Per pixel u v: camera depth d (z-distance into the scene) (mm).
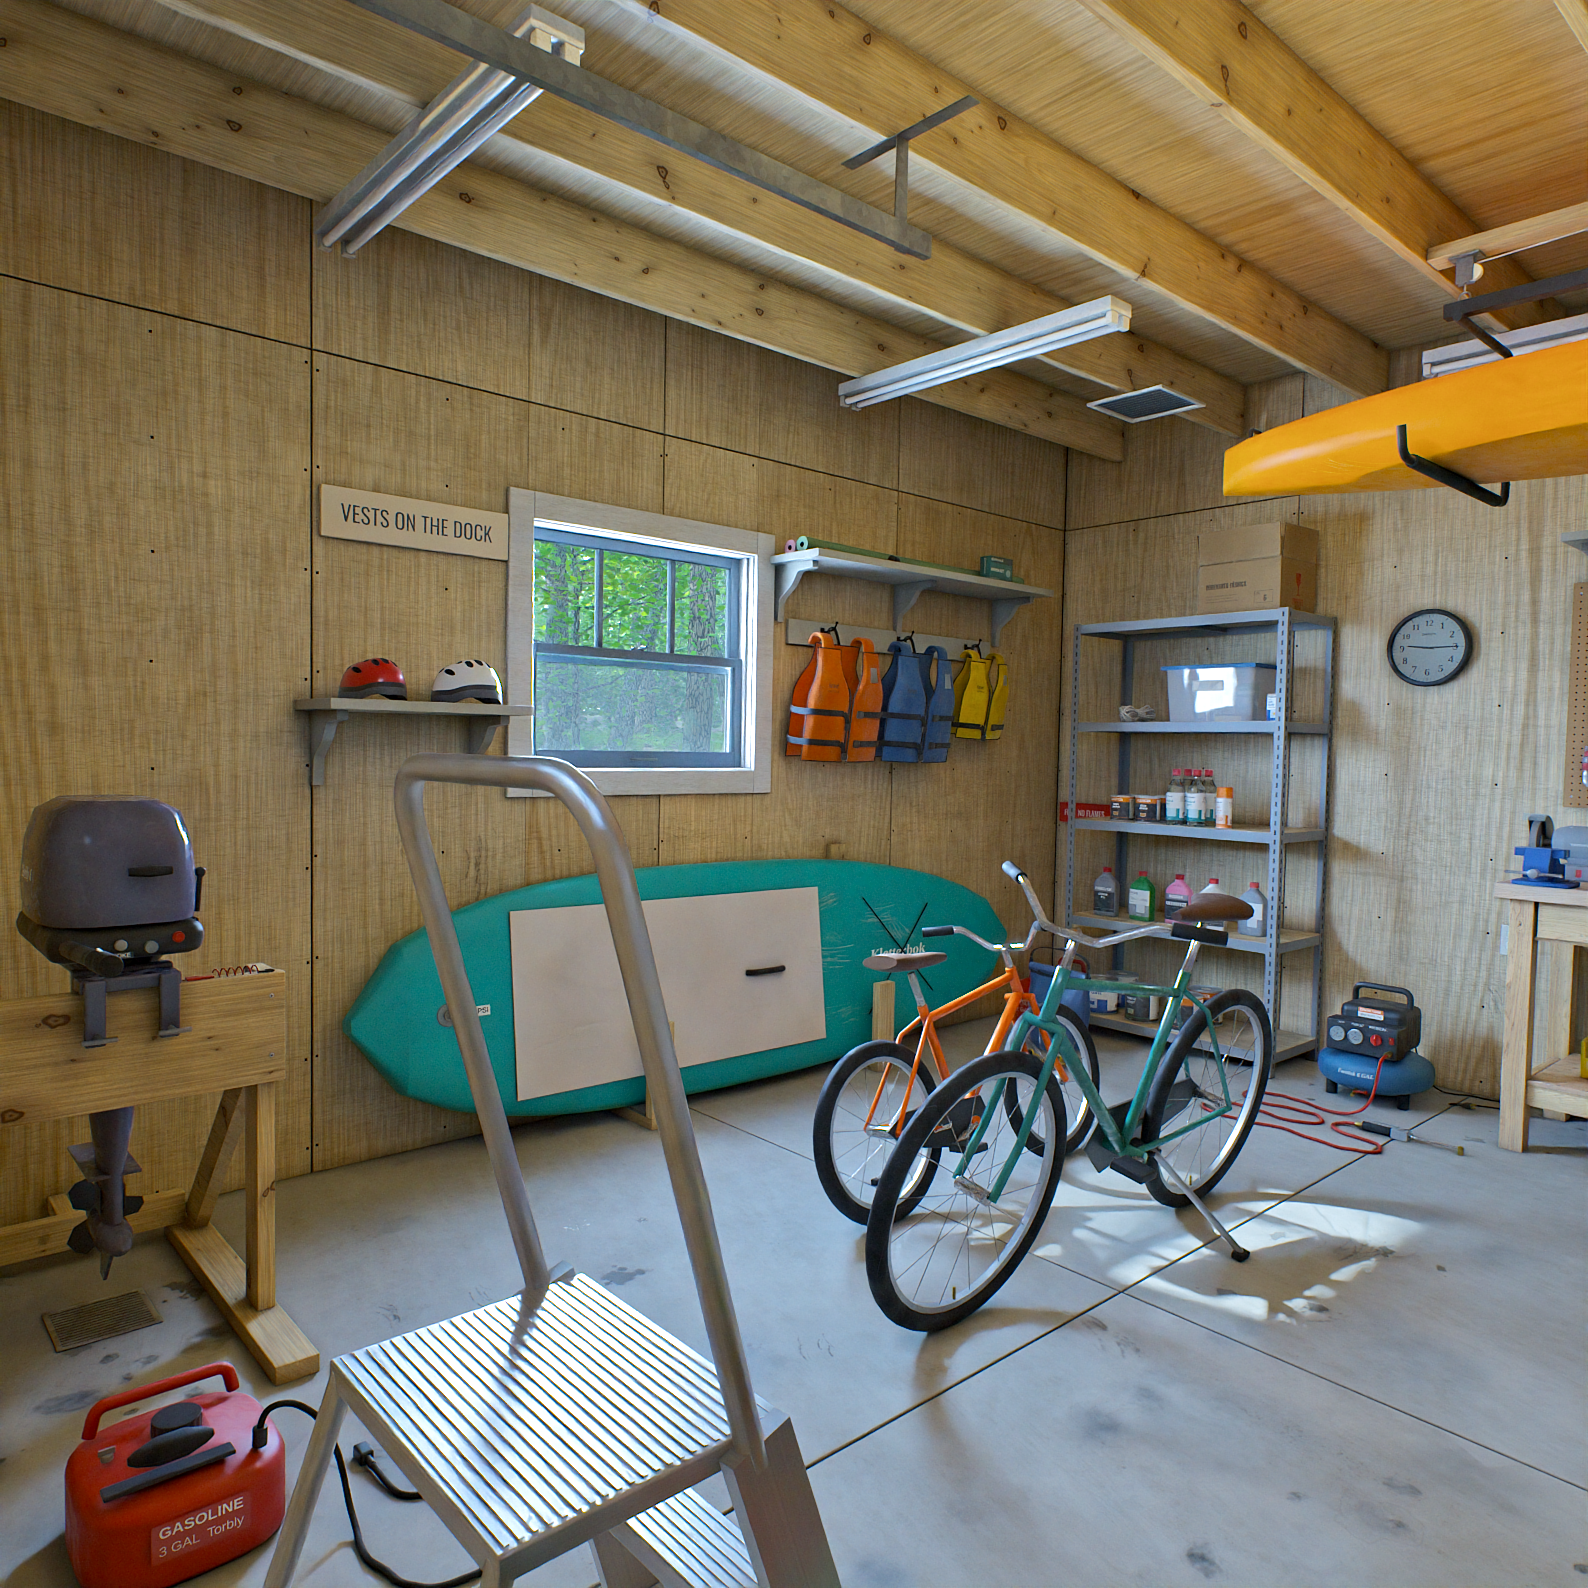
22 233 2792
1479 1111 4166
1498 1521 1927
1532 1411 2254
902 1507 1934
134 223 2951
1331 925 4778
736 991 4166
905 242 2592
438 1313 2559
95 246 2895
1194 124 2945
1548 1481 2036
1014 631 5509
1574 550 4105
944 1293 2697
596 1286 1093
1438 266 3245
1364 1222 3154
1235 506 5066
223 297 3100
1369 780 4653
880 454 4834
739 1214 3129
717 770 4299
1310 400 4808
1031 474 5541
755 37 2342
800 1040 4357
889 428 4863
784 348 4021
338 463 3326
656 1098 779
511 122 2640
